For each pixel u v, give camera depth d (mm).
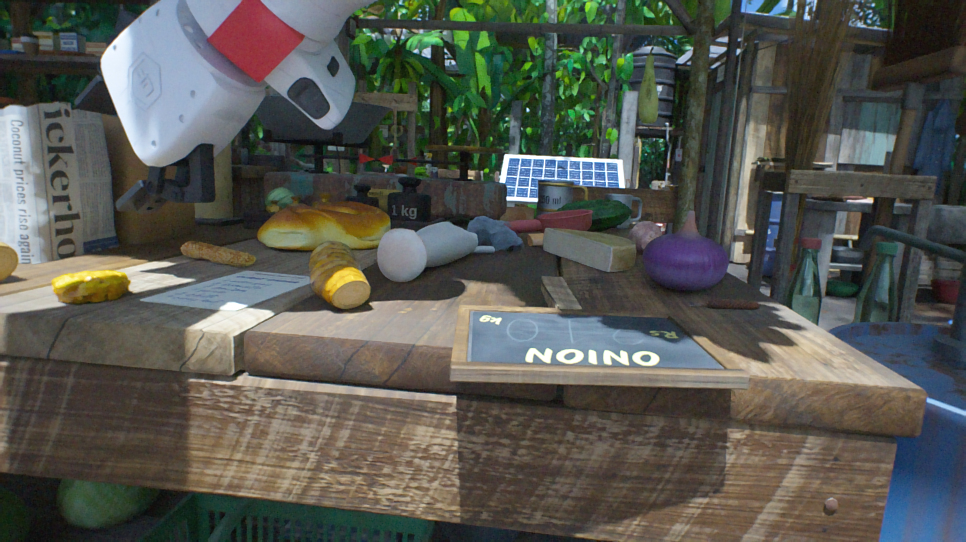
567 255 614
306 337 311
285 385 314
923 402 274
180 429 324
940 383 481
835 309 3932
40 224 462
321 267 369
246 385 315
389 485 316
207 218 770
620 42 4439
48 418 333
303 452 318
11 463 341
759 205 1133
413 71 2742
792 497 291
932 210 4037
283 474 322
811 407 280
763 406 283
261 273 461
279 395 314
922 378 492
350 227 602
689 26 2471
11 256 392
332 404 311
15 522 882
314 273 371
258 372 317
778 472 290
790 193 1041
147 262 495
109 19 4415
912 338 620
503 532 926
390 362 307
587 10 4396
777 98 5449
